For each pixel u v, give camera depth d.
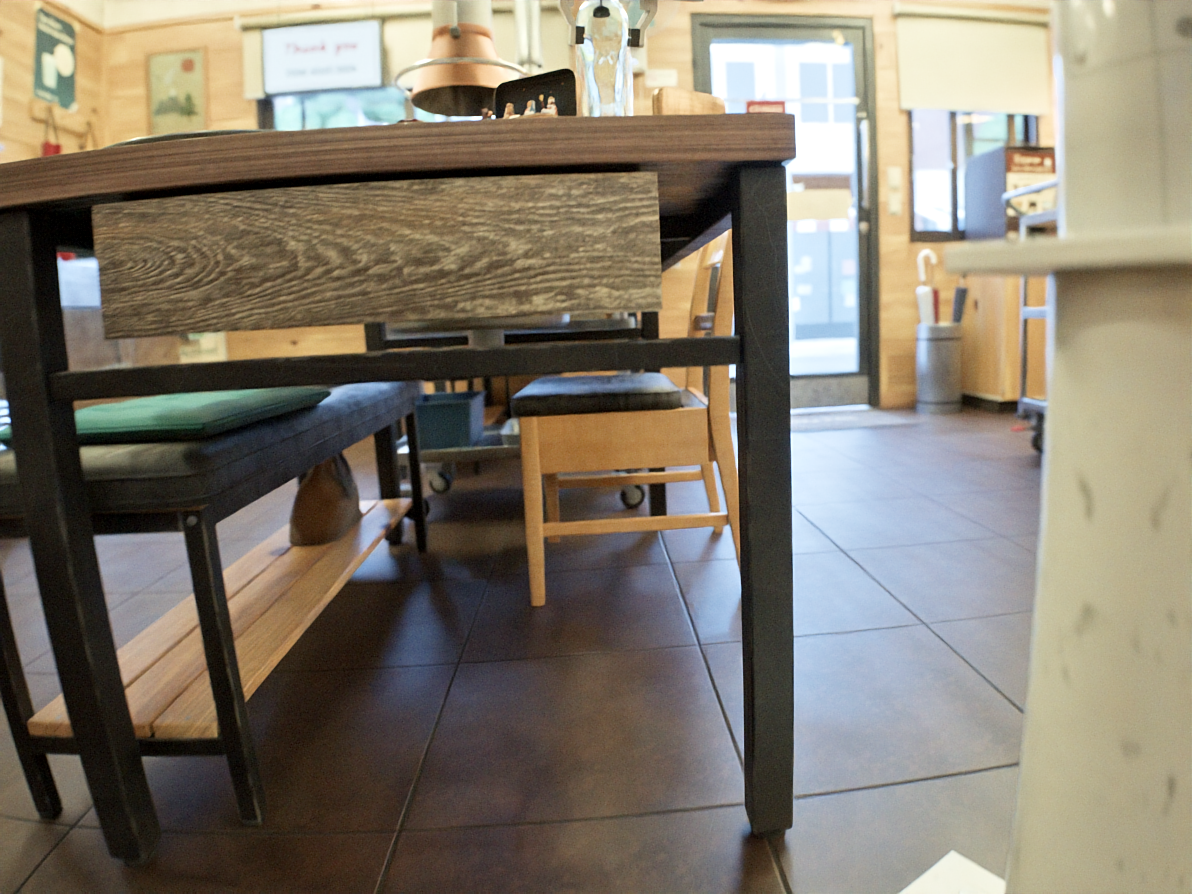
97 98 3.202
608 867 0.678
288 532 1.442
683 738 0.901
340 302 0.587
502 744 0.901
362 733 0.929
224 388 0.602
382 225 0.582
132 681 0.803
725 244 1.288
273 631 0.951
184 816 0.741
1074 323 0.275
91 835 0.690
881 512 1.881
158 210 0.562
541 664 1.119
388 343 1.710
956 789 0.763
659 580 1.460
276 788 0.803
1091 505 0.272
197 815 0.745
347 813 0.762
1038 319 3.403
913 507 1.914
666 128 0.587
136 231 0.562
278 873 0.662
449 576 1.534
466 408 1.979
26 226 0.559
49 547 0.596
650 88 3.518
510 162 0.579
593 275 0.604
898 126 3.659
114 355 2.430
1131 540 0.259
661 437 1.331
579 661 1.124
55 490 0.591
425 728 0.941
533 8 2.801
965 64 3.628
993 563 1.461
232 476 0.730
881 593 1.341
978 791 0.755
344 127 0.563
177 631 0.948
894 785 0.780
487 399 3.581
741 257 0.624
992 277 3.463
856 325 3.834
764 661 0.674
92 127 3.080
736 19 3.524
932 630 1.171
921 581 1.389
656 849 0.702
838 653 1.111
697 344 0.636
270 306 0.582
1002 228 3.349
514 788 0.810
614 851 0.701
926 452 2.636
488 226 0.590
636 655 1.137
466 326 1.036
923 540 1.636
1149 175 0.242
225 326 0.580
